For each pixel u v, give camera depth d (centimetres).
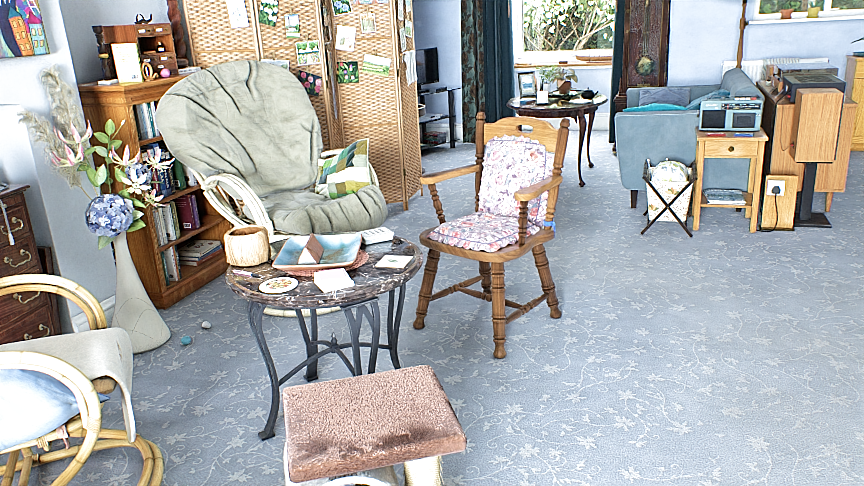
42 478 234.8
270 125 379.5
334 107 459.4
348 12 464.1
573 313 334.2
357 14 467.7
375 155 498.4
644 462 226.1
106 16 361.7
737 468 221.4
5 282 221.7
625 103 640.6
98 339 220.2
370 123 490.7
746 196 446.9
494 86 728.6
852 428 238.6
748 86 454.7
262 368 298.0
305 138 384.9
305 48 418.7
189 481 228.7
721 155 422.3
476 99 732.4
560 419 251.0
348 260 238.1
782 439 234.4
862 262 377.3
